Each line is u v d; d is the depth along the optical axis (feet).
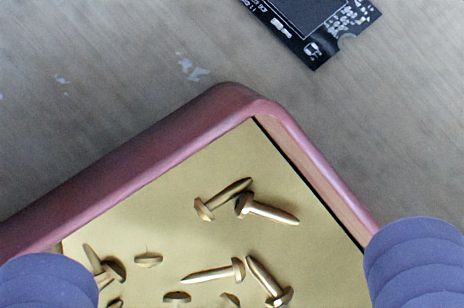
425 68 1.042
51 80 0.985
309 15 1.016
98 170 0.940
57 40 0.985
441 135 1.046
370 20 1.029
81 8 0.988
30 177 0.984
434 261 0.535
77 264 0.561
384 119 1.036
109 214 0.972
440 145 1.046
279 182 0.998
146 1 0.998
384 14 1.034
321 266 1.005
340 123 1.029
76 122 0.989
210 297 0.990
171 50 1.002
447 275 0.524
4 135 0.979
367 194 1.035
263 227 0.995
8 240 0.886
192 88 1.006
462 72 1.048
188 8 1.004
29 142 0.983
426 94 1.042
